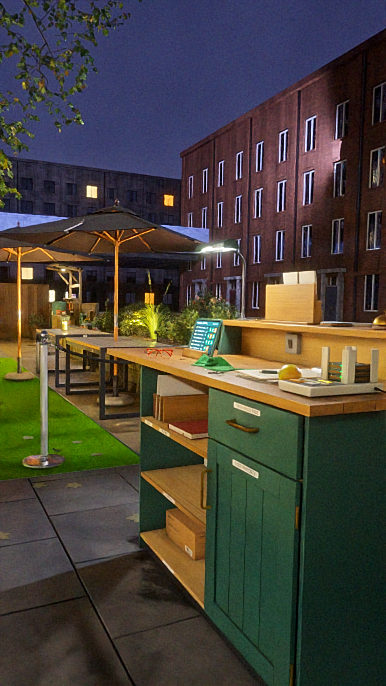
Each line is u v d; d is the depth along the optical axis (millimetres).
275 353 2438
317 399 1421
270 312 2400
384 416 1484
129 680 1683
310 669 1437
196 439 2097
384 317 1797
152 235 6660
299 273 2213
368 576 1505
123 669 1733
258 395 1544
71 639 1882
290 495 1412
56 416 5576
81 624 1971
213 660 1786
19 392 7018
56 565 2411
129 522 2901
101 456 4155
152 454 2539
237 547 1683
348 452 1435
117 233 6167
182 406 2405
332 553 1439
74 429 5032
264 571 1545
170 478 2428
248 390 1594
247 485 1622
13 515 2966
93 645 1852
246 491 1630
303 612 1410
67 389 6847
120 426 5165
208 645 1864
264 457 1522
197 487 2315
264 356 2520
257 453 1555
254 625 1599
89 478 3617
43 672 1712
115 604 2107
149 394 2508
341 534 1448
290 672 1430
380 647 1550
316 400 1406
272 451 1485
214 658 1796
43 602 2113
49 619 1999
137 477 3658
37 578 2295
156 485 2339
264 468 1523
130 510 3069
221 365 2095
